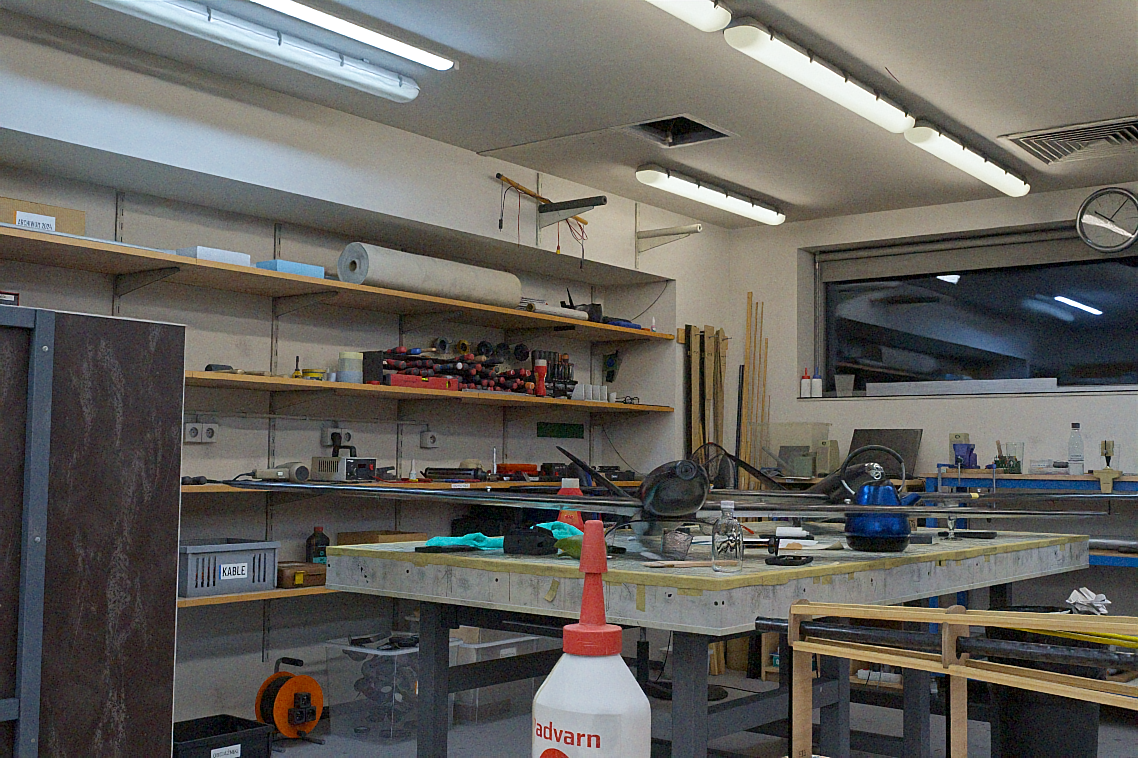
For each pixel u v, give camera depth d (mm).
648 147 5138
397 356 5127
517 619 3013
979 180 5648
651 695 5694
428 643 3321
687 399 6467
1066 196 5805
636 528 3413
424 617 3336
